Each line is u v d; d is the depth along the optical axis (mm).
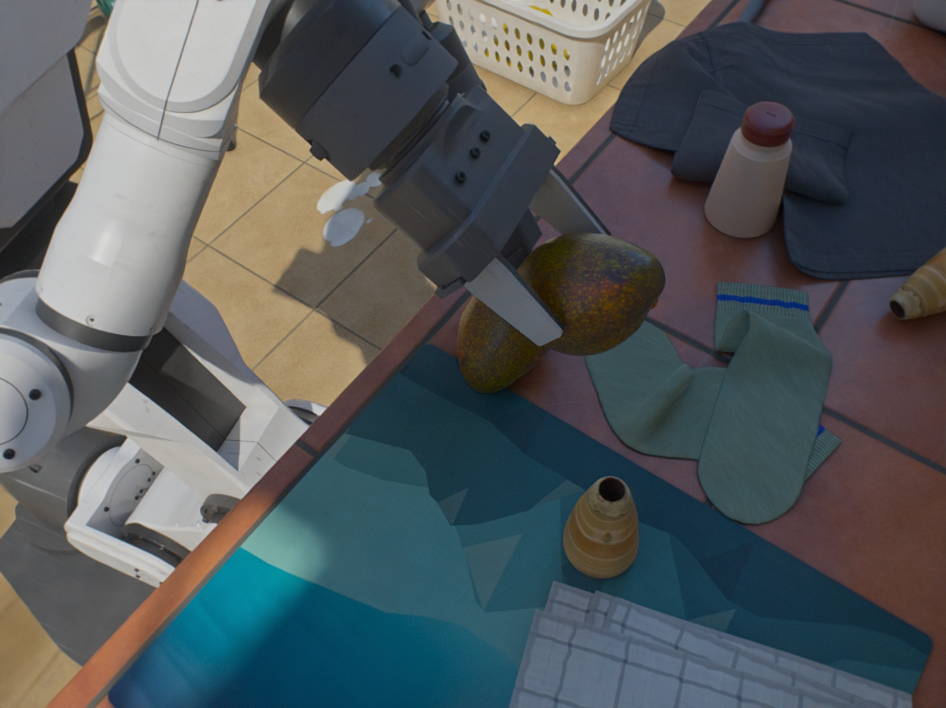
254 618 576
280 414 930
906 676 532
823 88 852
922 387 653
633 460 631
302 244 1976
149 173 449
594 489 527
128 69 410
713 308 708
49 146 661
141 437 897
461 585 581
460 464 635
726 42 889
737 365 662
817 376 660
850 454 624
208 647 566
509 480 625
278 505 624
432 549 598
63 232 464
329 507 621
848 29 914
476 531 604
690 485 617
